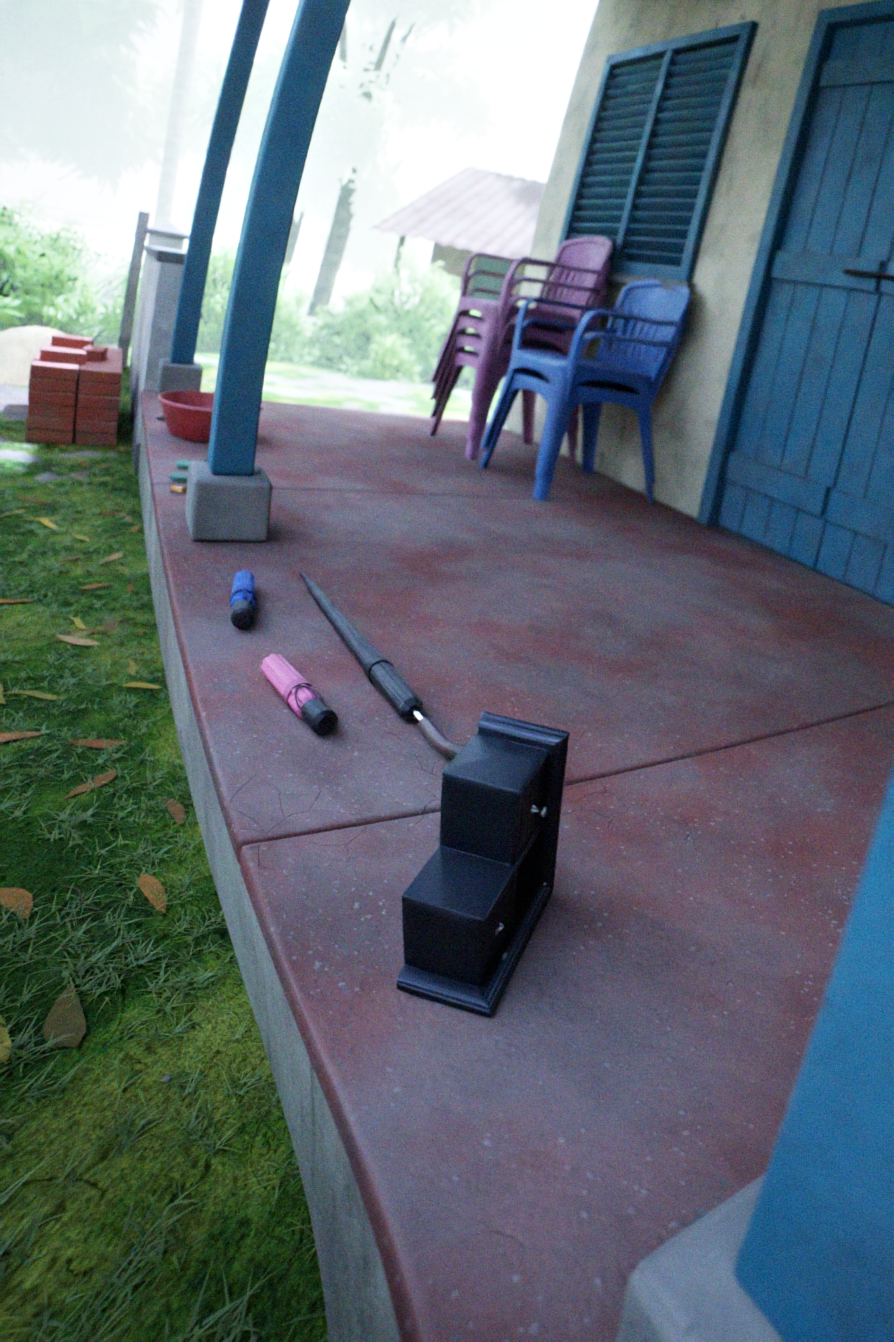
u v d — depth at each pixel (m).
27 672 1.487
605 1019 0.728
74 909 0.987
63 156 12.792
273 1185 0.737
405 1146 0.514
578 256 3.753
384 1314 0.515
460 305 3.415
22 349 4.061
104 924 0.977
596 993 0.761
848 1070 0.318
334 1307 0.627
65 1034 0.823
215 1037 0.877
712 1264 0.376
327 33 1.507
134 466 3.029
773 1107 0.666
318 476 2.414
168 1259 0.668
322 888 0.770
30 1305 0.637
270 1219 0.708
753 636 2.024
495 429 3.141
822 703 1.709
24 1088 0.768
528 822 0.820
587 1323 0.431
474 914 0.684
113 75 11.765
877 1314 0.299
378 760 1.058
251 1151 0.762
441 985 0.681
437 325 8.801
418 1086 0.573
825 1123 0.326
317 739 1.052
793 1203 0.337
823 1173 0.325
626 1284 0.460
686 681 1.651
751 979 0.847
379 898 0.791
